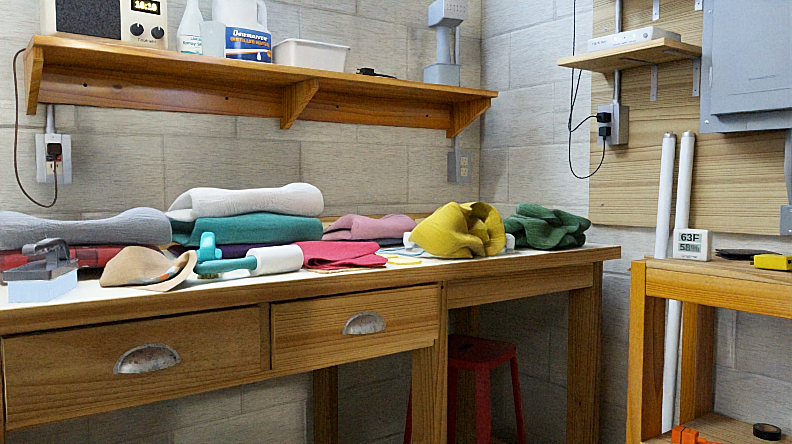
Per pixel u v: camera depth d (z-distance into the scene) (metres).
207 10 1.653
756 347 1.511
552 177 2.006
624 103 1.759
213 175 1.687
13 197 1.415
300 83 1.677
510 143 2.152
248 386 1.783
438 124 2.122
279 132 1.796
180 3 1.610
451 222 1.364
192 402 1.688
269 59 1.619
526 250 1.574
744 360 1.535
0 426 0.889
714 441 1.405
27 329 0.864
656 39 1.458
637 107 1.726
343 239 1.683
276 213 1.396
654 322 1.406
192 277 1.127
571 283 1.650
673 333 1.591
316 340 1.175
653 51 1.513
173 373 1.018
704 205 1.582
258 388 1.802
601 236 1.862
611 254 1.667
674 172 1.645
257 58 1.587
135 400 1.002
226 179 1.710
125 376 0.974
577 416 1.766
